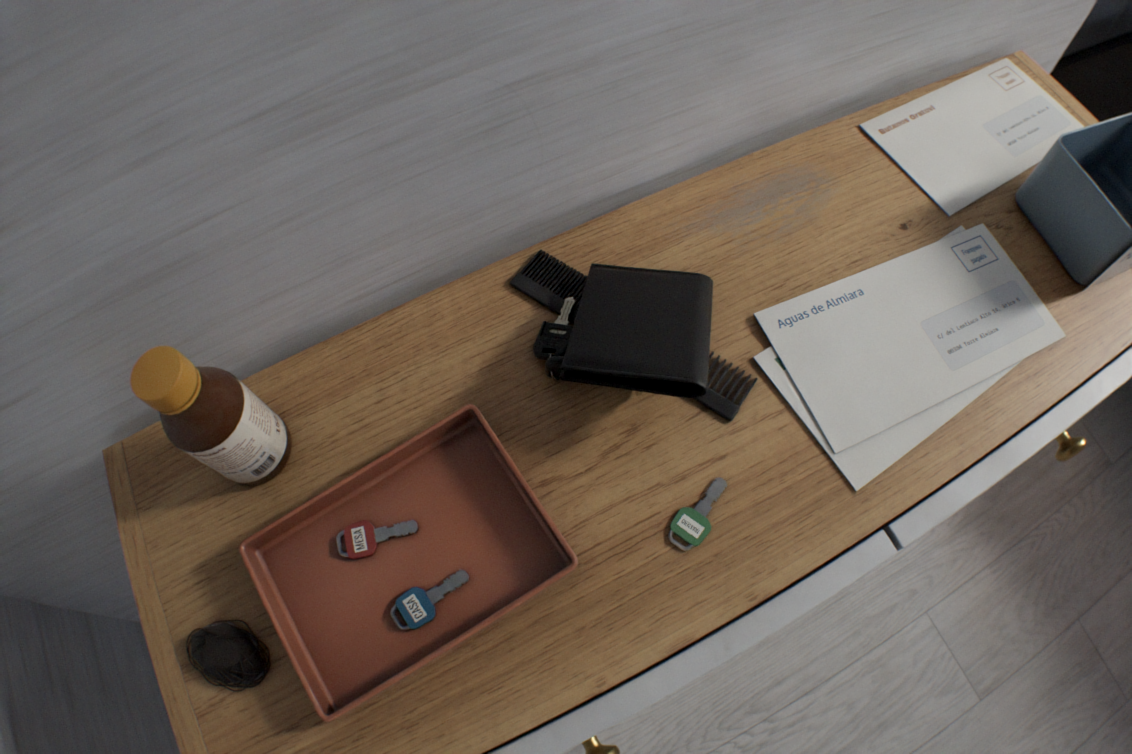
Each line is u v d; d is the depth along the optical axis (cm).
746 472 41.6
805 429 42.7
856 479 41.0
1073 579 112.9
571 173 46.7
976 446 41.7
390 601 38.6
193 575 39.6
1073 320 45.5
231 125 30.4
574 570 38.3
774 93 49.6
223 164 32.1
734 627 38.1
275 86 30.0
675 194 51.0
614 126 44.6
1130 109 135.3
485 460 42.2
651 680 37.0
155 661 37.3
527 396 44.3
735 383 43.9
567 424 43.4
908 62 54.3
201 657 36.8
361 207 39.7
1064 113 54.6
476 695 36.5
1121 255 42.2
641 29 38.1
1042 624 109.8
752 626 38.0
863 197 50.6
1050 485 121.1
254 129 31.3
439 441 42.8
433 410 44.1
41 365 36.0
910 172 51.4
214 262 37.2
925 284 46.7
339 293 45.4
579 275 47.7
